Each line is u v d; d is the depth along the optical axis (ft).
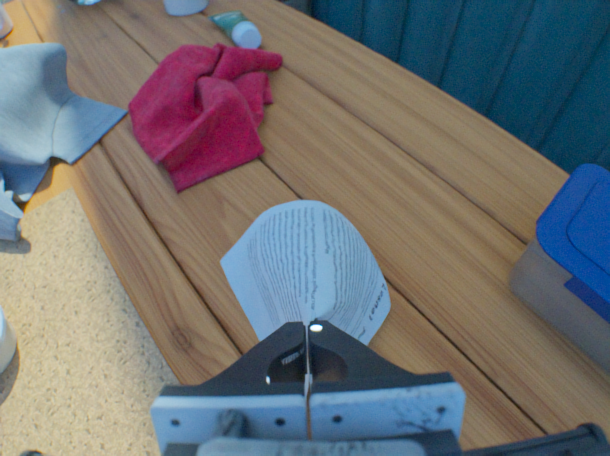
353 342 0.465
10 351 0.813
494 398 0.809
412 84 1.531
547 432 0.763
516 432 0.760
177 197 1.157
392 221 1.109
